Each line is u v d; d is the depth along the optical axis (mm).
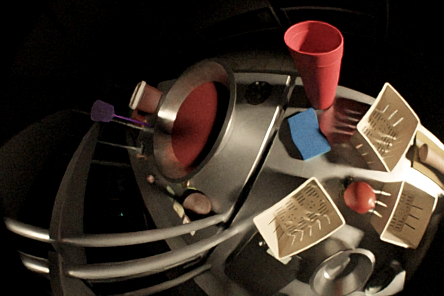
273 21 1061
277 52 1237
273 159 300
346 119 197
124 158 1482
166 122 515
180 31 2386
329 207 192
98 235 116
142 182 711
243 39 1652
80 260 90
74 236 77
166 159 446
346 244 140
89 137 378
